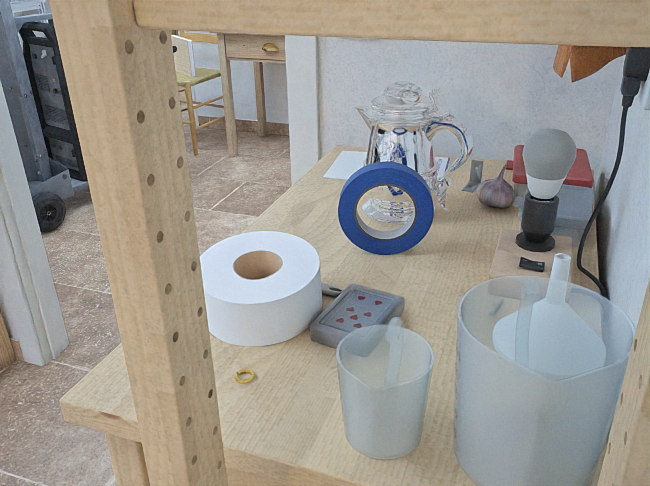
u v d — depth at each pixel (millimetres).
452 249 840
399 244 820
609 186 725
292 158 1346
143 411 379
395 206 918
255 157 3767
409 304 721
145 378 364
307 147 1322
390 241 819
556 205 746
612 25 216
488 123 1178
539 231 757
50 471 1616
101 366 630
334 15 247
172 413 370
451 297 732
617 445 295
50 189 2882
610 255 794
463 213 943
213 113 4290
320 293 692
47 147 3192
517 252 766
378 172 776
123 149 295
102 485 1571
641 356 269
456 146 1219
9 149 1751
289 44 1235
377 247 825
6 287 1887
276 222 927
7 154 1747
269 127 4172
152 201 312
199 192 3284
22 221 1818
